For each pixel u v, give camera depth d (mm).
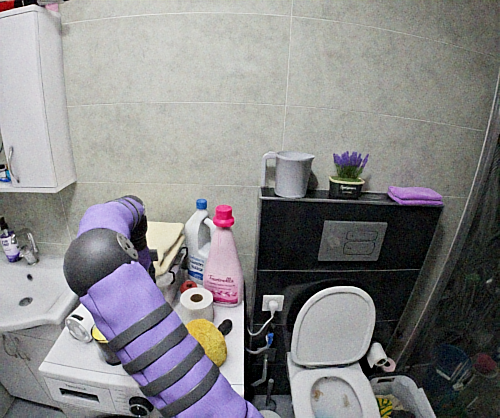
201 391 283
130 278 313
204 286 968
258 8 802
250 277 1232
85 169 1023
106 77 884
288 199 959
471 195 1060
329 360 1182
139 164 1019
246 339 1288
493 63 837
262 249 1041
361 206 971
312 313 1119
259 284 1110
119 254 318
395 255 1061
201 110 942
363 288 1128
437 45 828
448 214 1110
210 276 934
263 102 931
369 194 1037
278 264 1070
